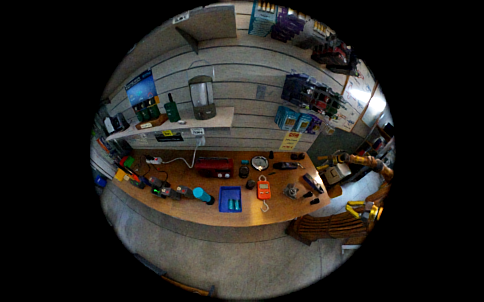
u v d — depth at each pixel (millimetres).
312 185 510
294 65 269
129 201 689
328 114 307
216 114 370
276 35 145
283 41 175
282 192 503
